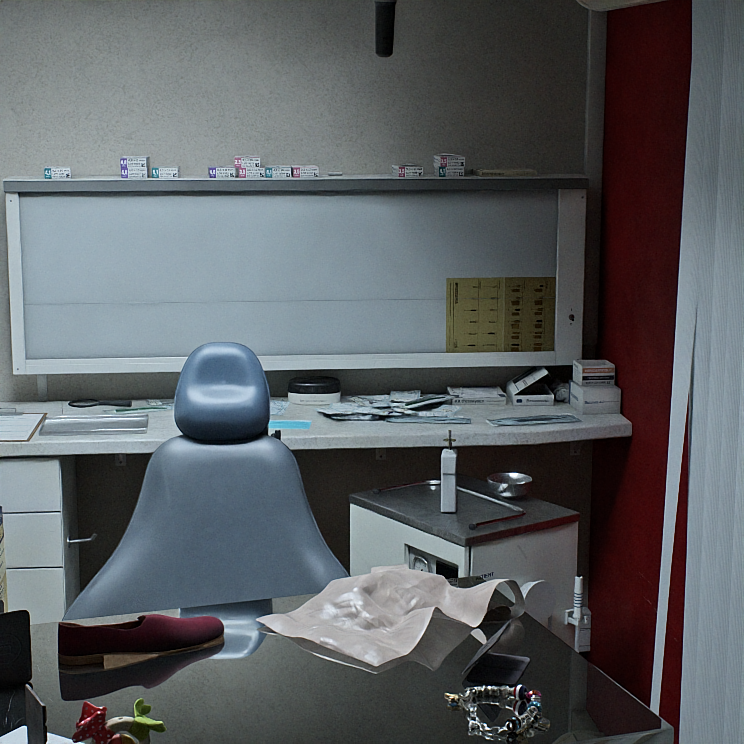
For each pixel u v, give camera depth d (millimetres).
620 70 4038
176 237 4065
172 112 4114
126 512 4308
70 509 4038
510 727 1945
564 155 4243
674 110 3570
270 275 4109
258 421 2877
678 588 3602
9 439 3754
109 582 2792
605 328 4240
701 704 3028
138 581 2800
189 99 4113
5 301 4164
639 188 3876
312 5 4099
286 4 4091
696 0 2965
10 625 2076
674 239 3587
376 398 4241
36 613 3848
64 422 3945
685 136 3490
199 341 4123
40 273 4047
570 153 4244
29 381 4212
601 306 4280
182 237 4066
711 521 2952
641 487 3904
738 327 2789
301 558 2826
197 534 2836
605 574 4286
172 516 2841
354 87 4150
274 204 4075
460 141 4207
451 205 4123
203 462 2867
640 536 3921
